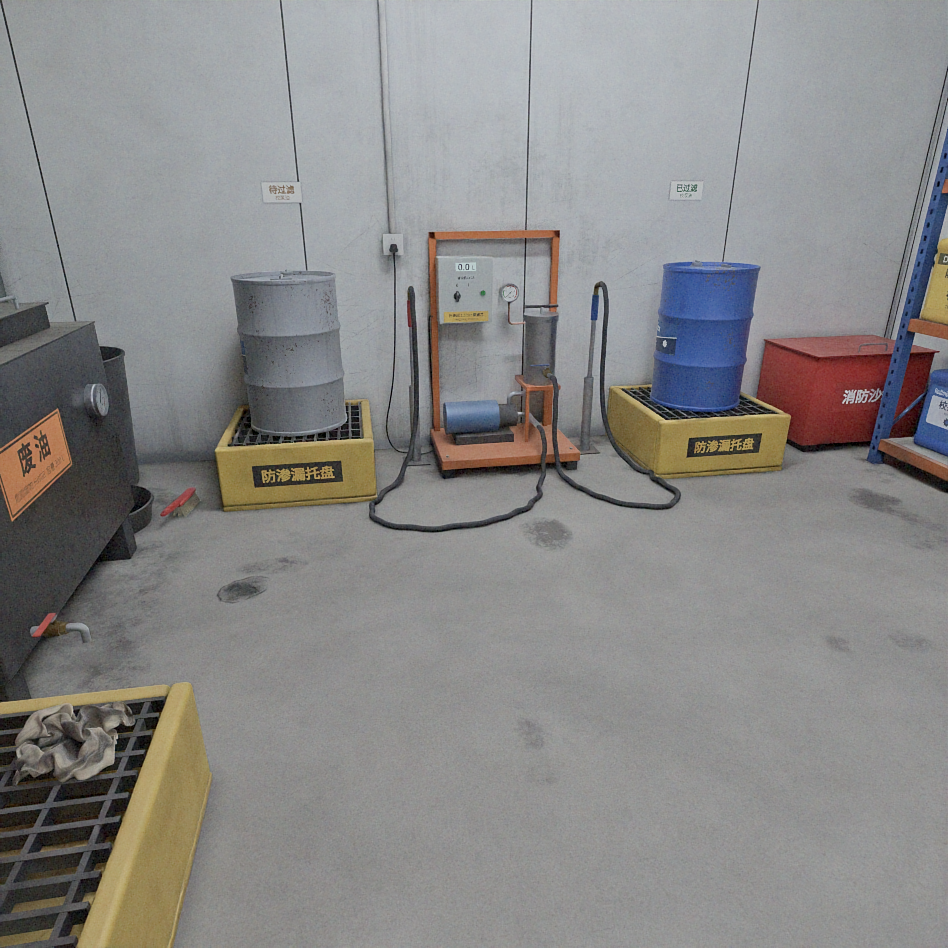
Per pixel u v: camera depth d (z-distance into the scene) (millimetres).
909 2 2884
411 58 2653
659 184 3001
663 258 3133
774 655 1757
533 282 3075
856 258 3296
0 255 2676
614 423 3294
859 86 2983
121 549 2238
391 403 3182
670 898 1146
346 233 2861
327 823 1290
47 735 1116
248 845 1247
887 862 1206
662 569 2173
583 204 2979
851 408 3109
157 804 1048
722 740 1481
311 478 2607
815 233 3211
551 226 2992
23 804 1291
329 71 2624
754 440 2878
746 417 2836
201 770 1310
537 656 1760
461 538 2383
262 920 1116
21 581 1510
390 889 1165
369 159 2766
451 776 1393
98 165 2615
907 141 3115
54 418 1728
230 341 2951
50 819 1021
